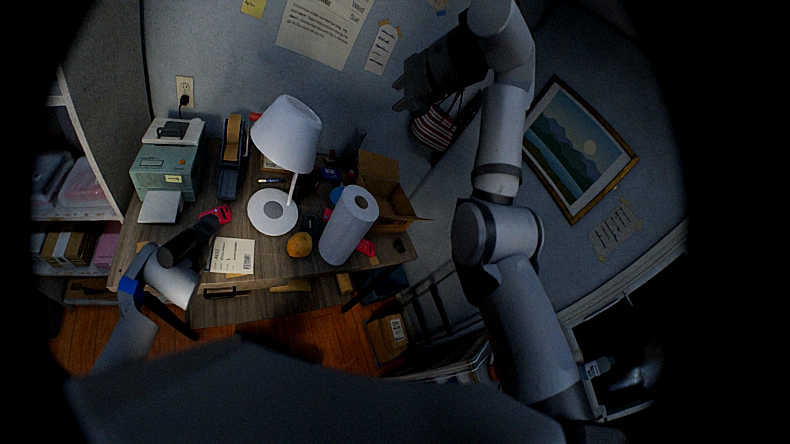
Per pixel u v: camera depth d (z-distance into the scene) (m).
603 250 0.532
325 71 0.691
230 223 0.545
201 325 0.812
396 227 0.894
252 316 0.995
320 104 0.799
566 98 0.627
